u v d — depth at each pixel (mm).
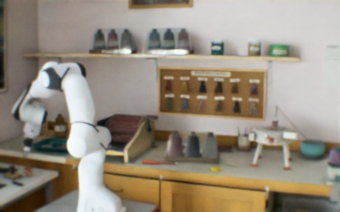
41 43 3064
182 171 2150
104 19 2864
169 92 2774
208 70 2664
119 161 2323
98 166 1787
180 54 2545
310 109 2502
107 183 2348
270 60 2324
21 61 2894
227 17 2585
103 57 2910
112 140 2488
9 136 2814
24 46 2914
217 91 2666
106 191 1820
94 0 2868
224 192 2126
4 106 2747
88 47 2937
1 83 2673
